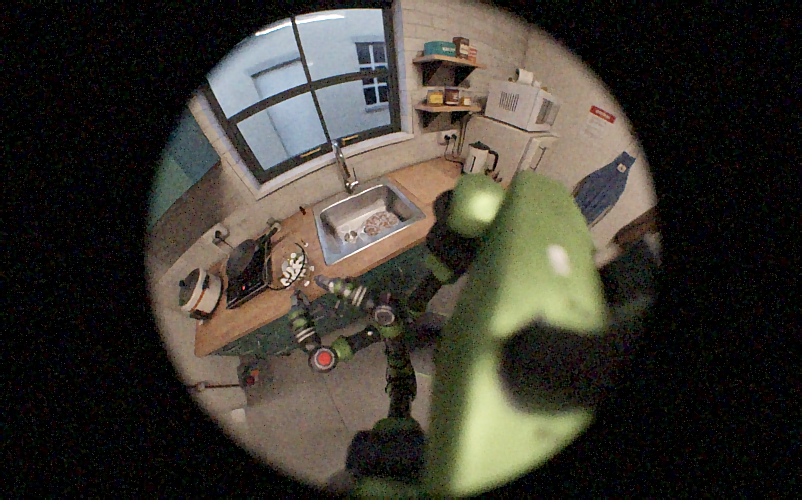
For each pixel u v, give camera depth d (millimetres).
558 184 174
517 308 88
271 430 637
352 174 888
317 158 765
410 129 850
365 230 942
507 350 74
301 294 443
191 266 548
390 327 369
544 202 149
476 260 177
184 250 467
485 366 71
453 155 1152
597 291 81
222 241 634
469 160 847
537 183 173
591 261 98
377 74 577
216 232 546
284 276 537
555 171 1021
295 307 360
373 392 948
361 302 365
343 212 926
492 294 98
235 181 512
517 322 83
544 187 168
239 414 642
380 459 99
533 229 126
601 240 826
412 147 953
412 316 494
